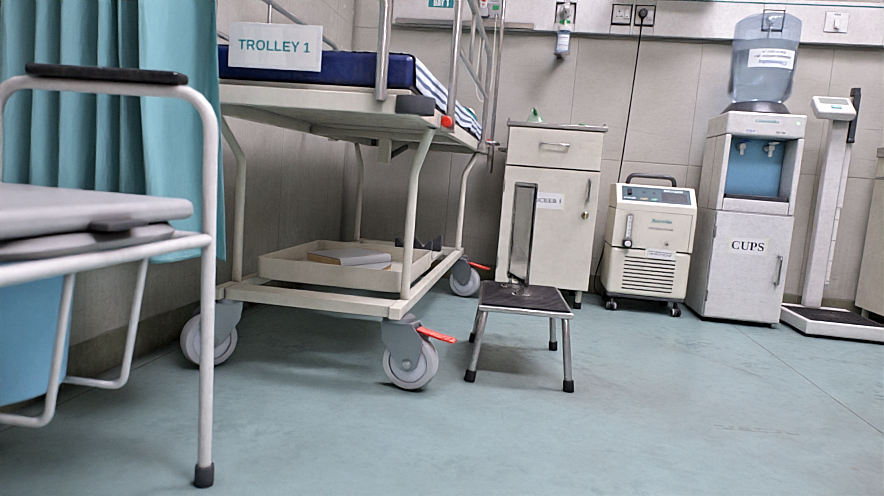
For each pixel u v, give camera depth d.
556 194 2.737
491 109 3.227
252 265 2.349
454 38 1.536
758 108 2.674
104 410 1.332
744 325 2.750
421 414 1.448
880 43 2.878
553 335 2.077
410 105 1.217
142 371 1.586
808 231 3.055
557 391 1.683
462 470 1.189
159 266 1.751
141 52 1.058
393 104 1.255
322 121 2.212
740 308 2.727
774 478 1.260
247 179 2.239
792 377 1.995
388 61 1.233
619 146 3.149
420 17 3.187
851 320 2.658
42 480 1.037
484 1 3.103
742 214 2.684
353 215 3.402
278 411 1.400
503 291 1.895
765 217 2.671
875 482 1.279
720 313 2.742
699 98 3.066
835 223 2.889
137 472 1.087
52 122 1.150
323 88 1.297
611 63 3.112
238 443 1.228
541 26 3.100
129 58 1.100
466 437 1.341
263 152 2.349
